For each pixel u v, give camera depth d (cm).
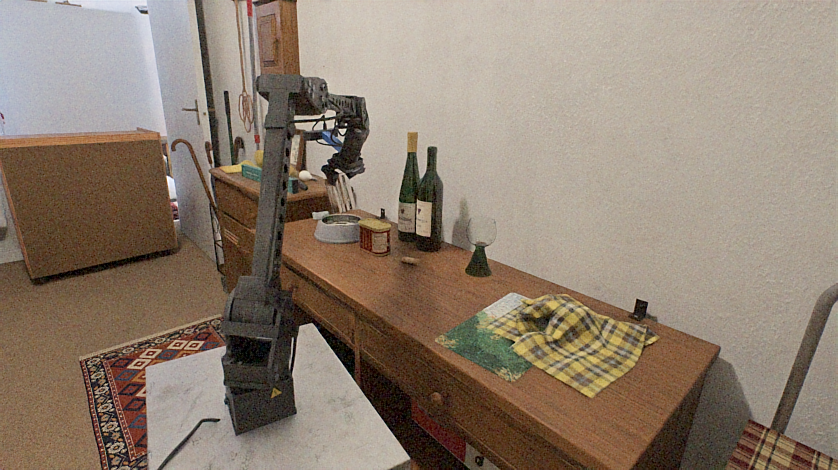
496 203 114.9
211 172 189.2
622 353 75.5
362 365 99.7
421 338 78.7
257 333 60.8
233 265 192.3
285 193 67.2
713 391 83.2
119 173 260.2
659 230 85.1
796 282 70.6
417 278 103.9
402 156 140.9
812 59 64.2
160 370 73.9
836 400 69.6
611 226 92.3
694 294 82.5
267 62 183.9
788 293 71.6
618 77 85.5
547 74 96.9
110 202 260.3
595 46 87.7
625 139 86.7
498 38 104.8
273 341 60.7
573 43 91.1
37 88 287.4
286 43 174.2
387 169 148.3
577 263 100.1
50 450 137.9
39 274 243.5
